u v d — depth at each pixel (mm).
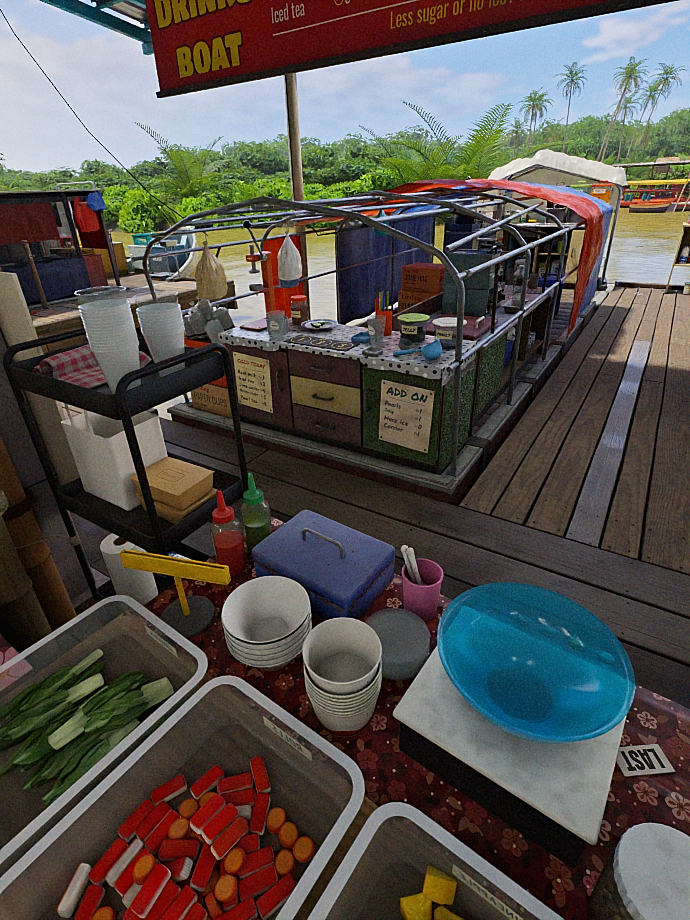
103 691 742
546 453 2403
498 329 2232
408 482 2175
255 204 1948
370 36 1426
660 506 1986
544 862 600
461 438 2372
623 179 5541
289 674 847
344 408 2321
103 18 3453
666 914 451
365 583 921
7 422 1327
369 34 1425
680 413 2750
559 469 2266
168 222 25555
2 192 5394
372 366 2093
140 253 8248
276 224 3095
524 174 6270
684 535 1822
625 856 491
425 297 4543
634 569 1675
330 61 1508
